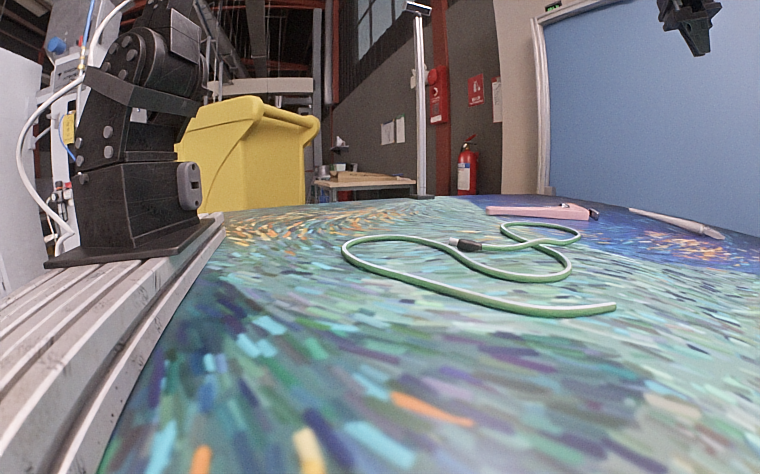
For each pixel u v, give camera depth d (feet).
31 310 0.230
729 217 1.225
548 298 0.592
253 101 3.939
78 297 0.302
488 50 5.396
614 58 2.064
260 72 20.726
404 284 0.723
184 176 0.709
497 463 0.223
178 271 0.645
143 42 0.430
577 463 0.193
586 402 0.276
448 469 0.226
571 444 0.221
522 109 3.847
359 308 0.600
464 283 0.714
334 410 0.319
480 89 5.957
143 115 4.552
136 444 0.204
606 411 0.249
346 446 0.263
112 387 0.239
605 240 1.074
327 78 18.713
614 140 2.367
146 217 0.586
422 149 2.579
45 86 11.600
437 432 0.278
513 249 0.940
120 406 0.241
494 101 5.598
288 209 2.168
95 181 0.494
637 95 1.951
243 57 30.874
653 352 0.326
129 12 12.868
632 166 2.213
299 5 18.203
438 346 0.455
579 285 0.642
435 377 0.378
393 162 11.350
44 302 0.267
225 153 4.325
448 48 6.758
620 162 2.349
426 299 0.634
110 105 0.455
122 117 0.465
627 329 0.412
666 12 0.486
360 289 0.698
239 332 0.490
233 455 0.231
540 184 3.451
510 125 4.163
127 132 0.491
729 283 0.463
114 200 0.506
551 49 2.841
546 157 3.286
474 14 5.458
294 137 6.208
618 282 0.627
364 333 0.503
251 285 0.715
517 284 0.685
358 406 0.327
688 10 0.371
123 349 0.309
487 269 0.753
